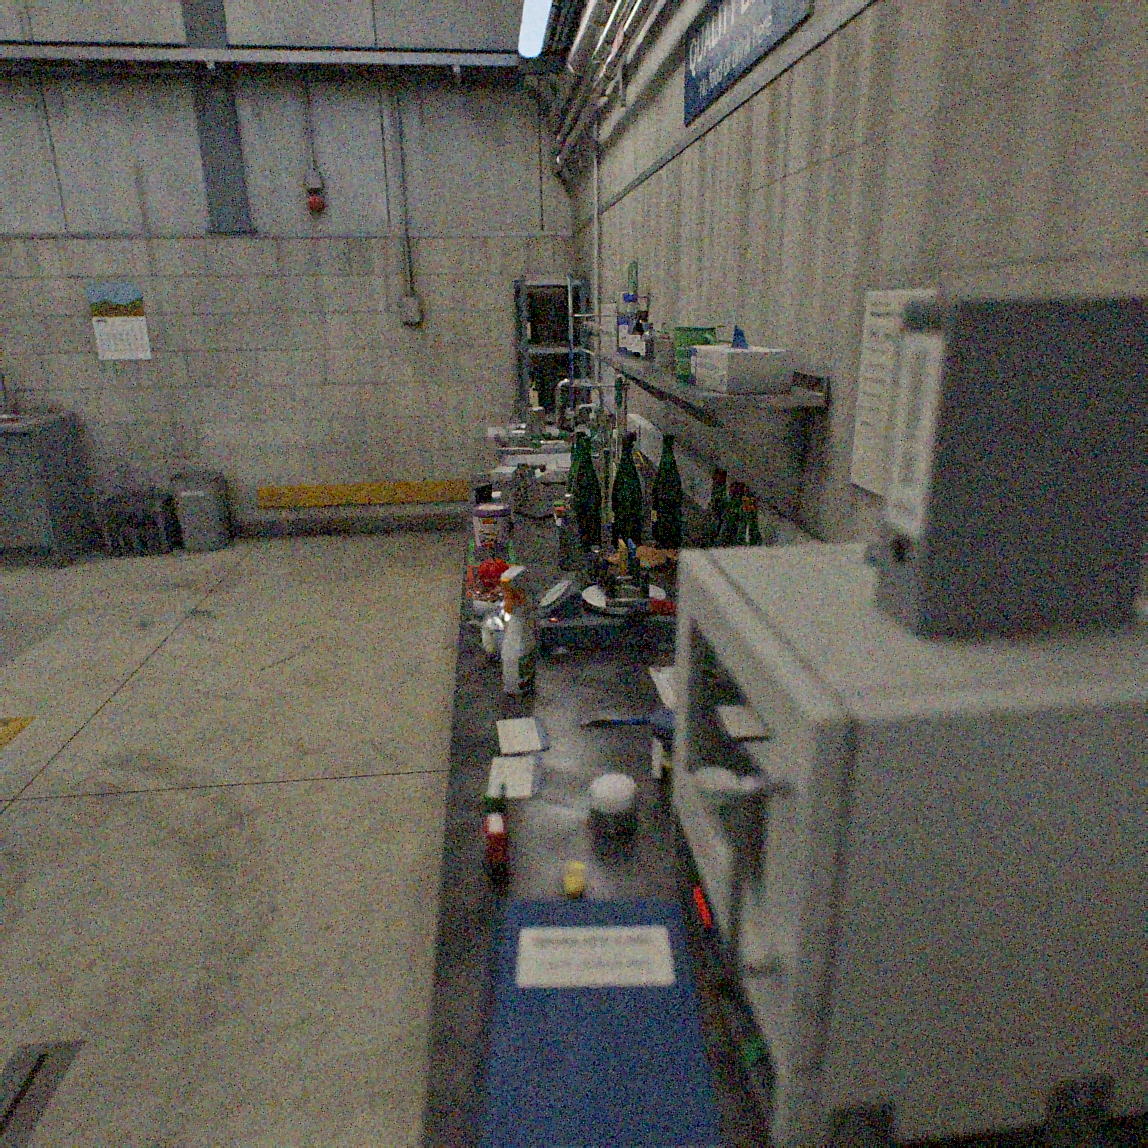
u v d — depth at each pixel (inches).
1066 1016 25.60
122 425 222.70
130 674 147.99
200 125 203.56
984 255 40.63
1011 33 37.85
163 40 198.17
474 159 213.04
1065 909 24.32
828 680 23.71
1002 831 23.23
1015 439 25.05
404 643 160.09
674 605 50.33
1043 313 24.02
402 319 220.47
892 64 48.69
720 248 85.23
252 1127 65.82
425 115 208.88
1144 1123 27.59
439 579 197.35
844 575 32.73
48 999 78.31
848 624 27.76
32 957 83.43
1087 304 24.19
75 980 80.49
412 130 209.55
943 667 24.42
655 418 122.17
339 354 223.41
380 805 108.14
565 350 194.40
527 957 34.10
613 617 66.58
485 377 229.36
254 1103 67.80
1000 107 38.88
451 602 181.92
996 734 22.25
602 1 121.90
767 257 71.38
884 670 24.27
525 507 110.36
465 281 221.46
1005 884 23.80
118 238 209.62
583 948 34.54
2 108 198.65
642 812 44.81
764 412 63.50
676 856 39.64
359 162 210.37
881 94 50.16
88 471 225.21
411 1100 67.89
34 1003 77.88
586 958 34.01
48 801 109.95
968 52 41.19
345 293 219.09
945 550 25.74
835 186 57.18
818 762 21.90
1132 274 31.44
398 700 136.93
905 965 24.28
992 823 23.11
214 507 220.06
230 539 233.90
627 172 135.94
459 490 237.04
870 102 51.56
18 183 203.57
